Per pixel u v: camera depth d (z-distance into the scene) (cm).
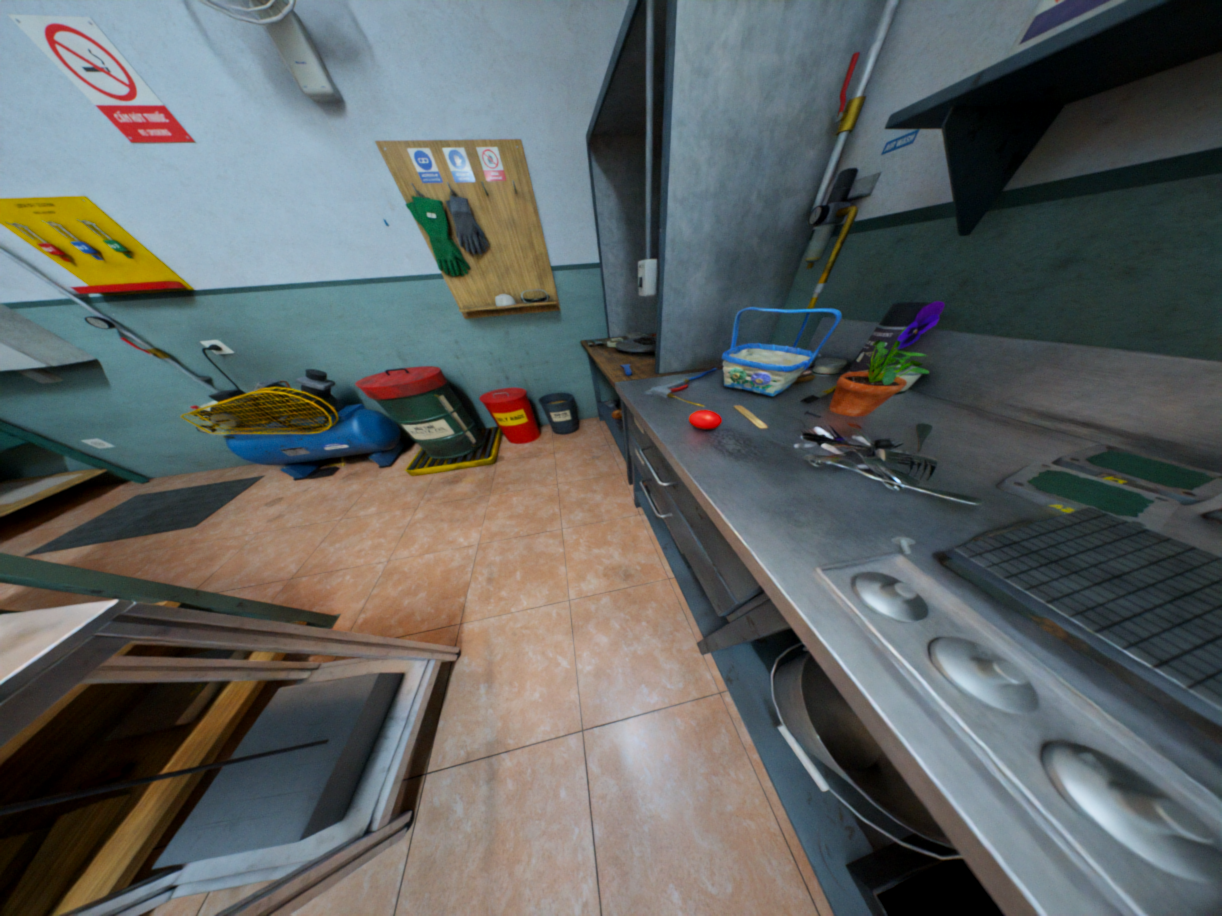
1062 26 30.3
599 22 93.7
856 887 42.7
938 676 20.1
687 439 51.6
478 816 59.9
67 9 76.4
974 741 16.7
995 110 37.6
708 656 82.2
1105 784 15.0
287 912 38.6
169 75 86.2
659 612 93.9
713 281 82.3
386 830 53.9
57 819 53.5
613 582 104.2
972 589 25.3
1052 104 38.3
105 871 50.3
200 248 115.1
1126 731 16.6
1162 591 21.4
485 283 142.7
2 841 51.7
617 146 113.7
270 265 123.1
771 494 37.7
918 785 17.3
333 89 90.8
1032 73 31.1
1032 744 17.0
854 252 68.9
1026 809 15.2
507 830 58.2
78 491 184.3
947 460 41.4
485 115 103.6
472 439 179.5
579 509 138.9
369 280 133.8
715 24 48.9
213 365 148.1
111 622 29.9
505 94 101.0
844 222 69.3
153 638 32.3
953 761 16.8
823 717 58.7
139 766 61.7
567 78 100.9
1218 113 30.9
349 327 147.1
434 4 85.8
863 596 24.5
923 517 32.7
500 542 124.2
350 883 54.1
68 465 174.1
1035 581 22.7
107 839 53.3
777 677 62.8
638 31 65.3
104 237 107.3
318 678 73.2
